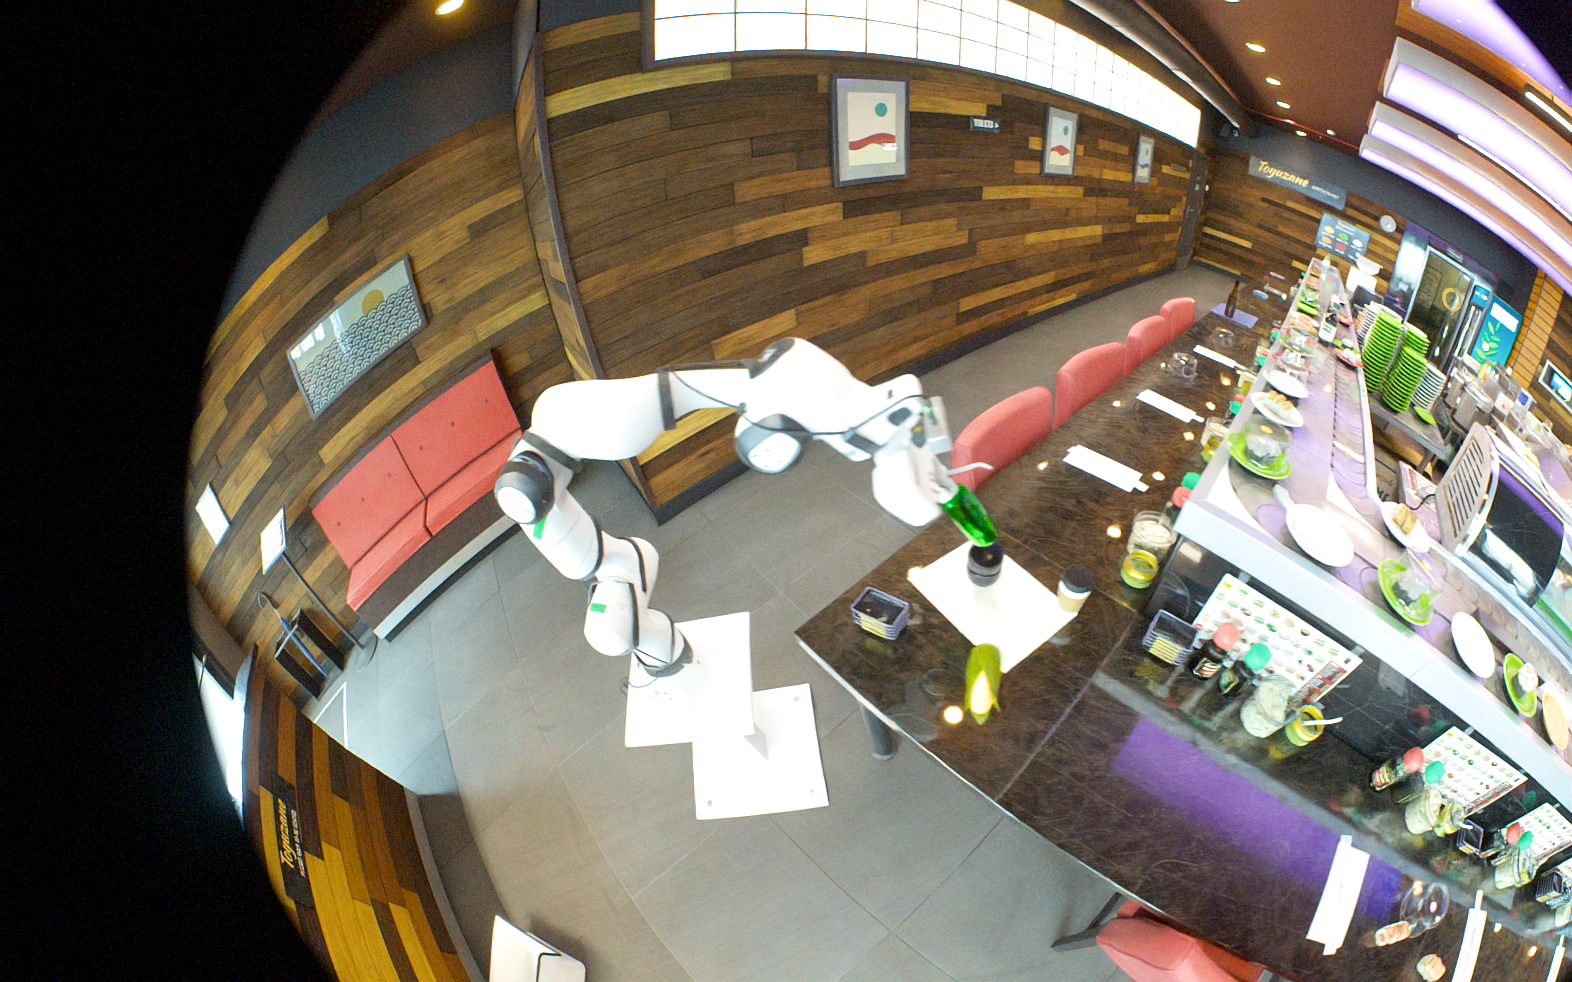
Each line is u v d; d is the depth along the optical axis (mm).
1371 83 1270
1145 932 599
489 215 1295
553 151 865
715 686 1023
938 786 1387
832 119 1607
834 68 1432
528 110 785
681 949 907
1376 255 4499
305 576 887
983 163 2464
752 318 2002
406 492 1482
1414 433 1446
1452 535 710
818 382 520
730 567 1983
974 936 1043
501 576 1851
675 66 953
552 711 1407
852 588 1026
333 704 967
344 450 1053
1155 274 5600
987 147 2399
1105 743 789
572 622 1715
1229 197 5718
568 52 615
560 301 1590
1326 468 856
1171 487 1293
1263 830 636
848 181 1895
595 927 875
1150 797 711
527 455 476
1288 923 495
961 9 1485
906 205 2272
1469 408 2349
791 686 1600
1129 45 2564
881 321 2646
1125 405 1601
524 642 1604
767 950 962
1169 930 539
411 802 855
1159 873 611
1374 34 665
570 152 920
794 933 1015
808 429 559
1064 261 3791
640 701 962
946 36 1592
